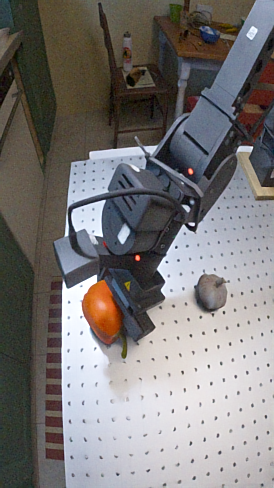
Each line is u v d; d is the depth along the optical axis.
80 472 0.291
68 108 2.017
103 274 0.372
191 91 2.033
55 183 1.667
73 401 0.341
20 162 1.112
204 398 0.341
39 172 1.439
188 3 1.289
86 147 1.838
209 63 1.203
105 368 0.366
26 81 1.194
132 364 0.369
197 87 2.001
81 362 0.369
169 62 1.800
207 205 0.257
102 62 1.740
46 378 1.087
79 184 0.540
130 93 1.412
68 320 0.401
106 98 2.008
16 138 1.056
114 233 0.245
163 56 1.683
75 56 1.658
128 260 0.291
